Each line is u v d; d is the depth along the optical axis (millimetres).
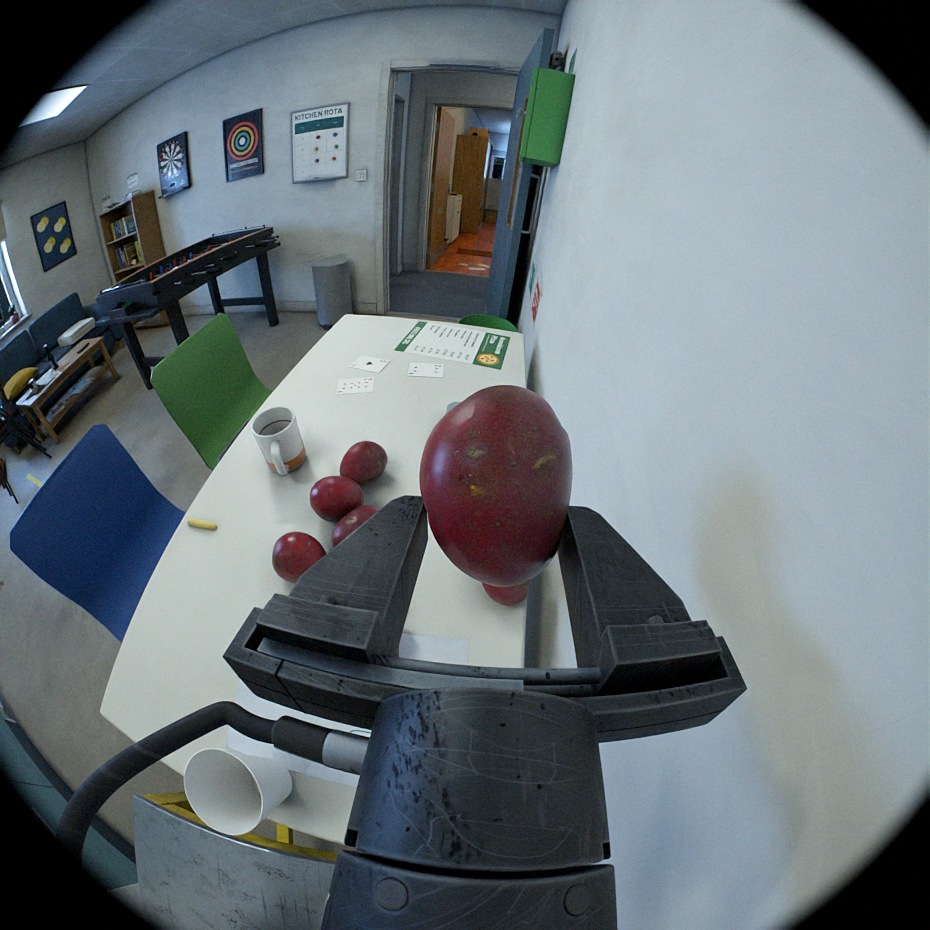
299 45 960
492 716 52
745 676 110
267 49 918
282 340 2317
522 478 118
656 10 120
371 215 2087
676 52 133
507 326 1673
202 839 144
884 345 60
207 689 294
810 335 100
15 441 1059
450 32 1009
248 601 393
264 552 449
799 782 51
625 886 93
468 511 119
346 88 1313
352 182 1885
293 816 213
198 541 436
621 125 314
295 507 513
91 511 463
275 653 74
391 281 3375
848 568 73
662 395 250
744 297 147
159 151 1314
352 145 1665
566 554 138
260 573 425
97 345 1558
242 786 209
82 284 1810
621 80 282
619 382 345
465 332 988
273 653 74
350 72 1215
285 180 1822
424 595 444
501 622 429
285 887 135
